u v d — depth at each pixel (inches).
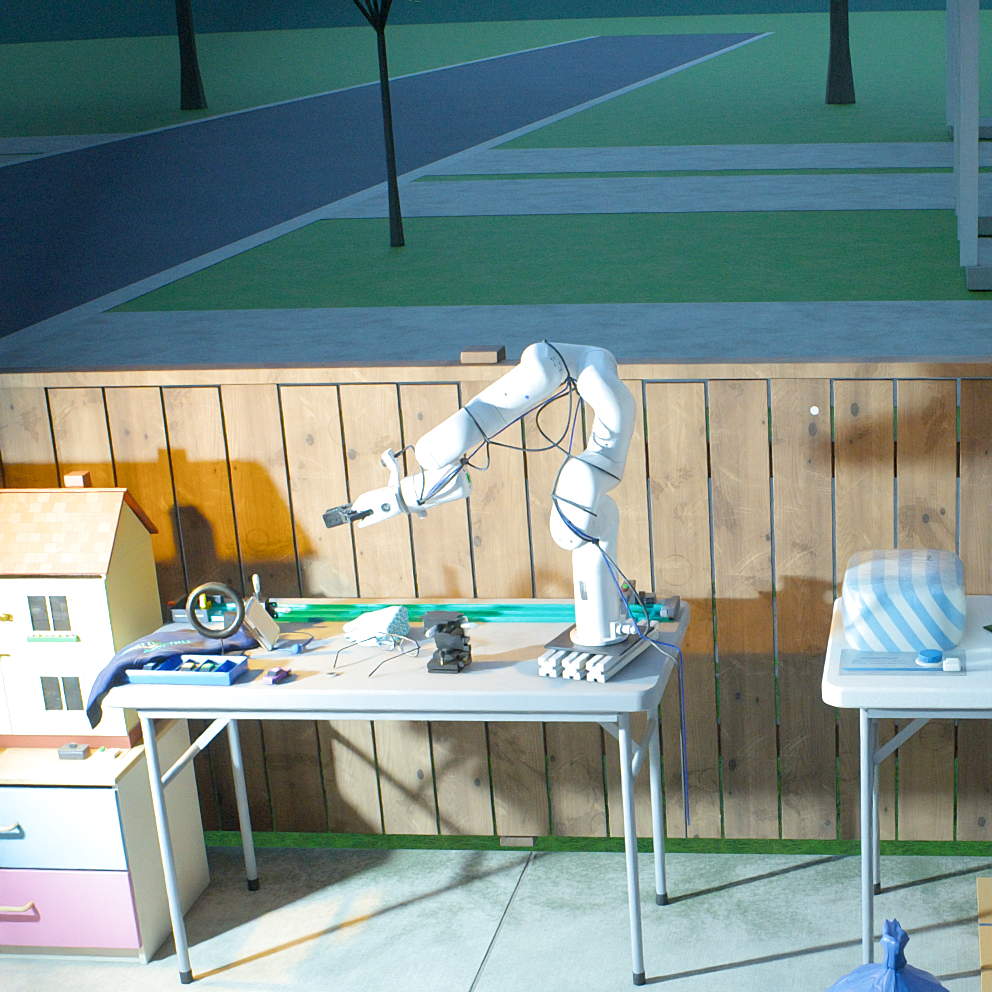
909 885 181.86
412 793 189.38
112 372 175.93
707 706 184.08
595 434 150.55
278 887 183.71
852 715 183.43
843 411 173.26
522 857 189.17
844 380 172.31
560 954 170.33
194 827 180.86
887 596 156.83
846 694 151.21
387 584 181.91
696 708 184.23
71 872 165.96
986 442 173.38
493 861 188.42
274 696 153.23
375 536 180.31
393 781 189.07
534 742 186.59
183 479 179.59
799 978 165.53
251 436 177.69
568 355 151.13
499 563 180.44
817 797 186.64
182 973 165.66
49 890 166.74
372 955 170.65
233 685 154.35
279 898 181.50
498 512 178.70
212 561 182.27
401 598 182.31
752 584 179.52
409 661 158.94
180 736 177.43
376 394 175.52
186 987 165.54
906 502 175.81
